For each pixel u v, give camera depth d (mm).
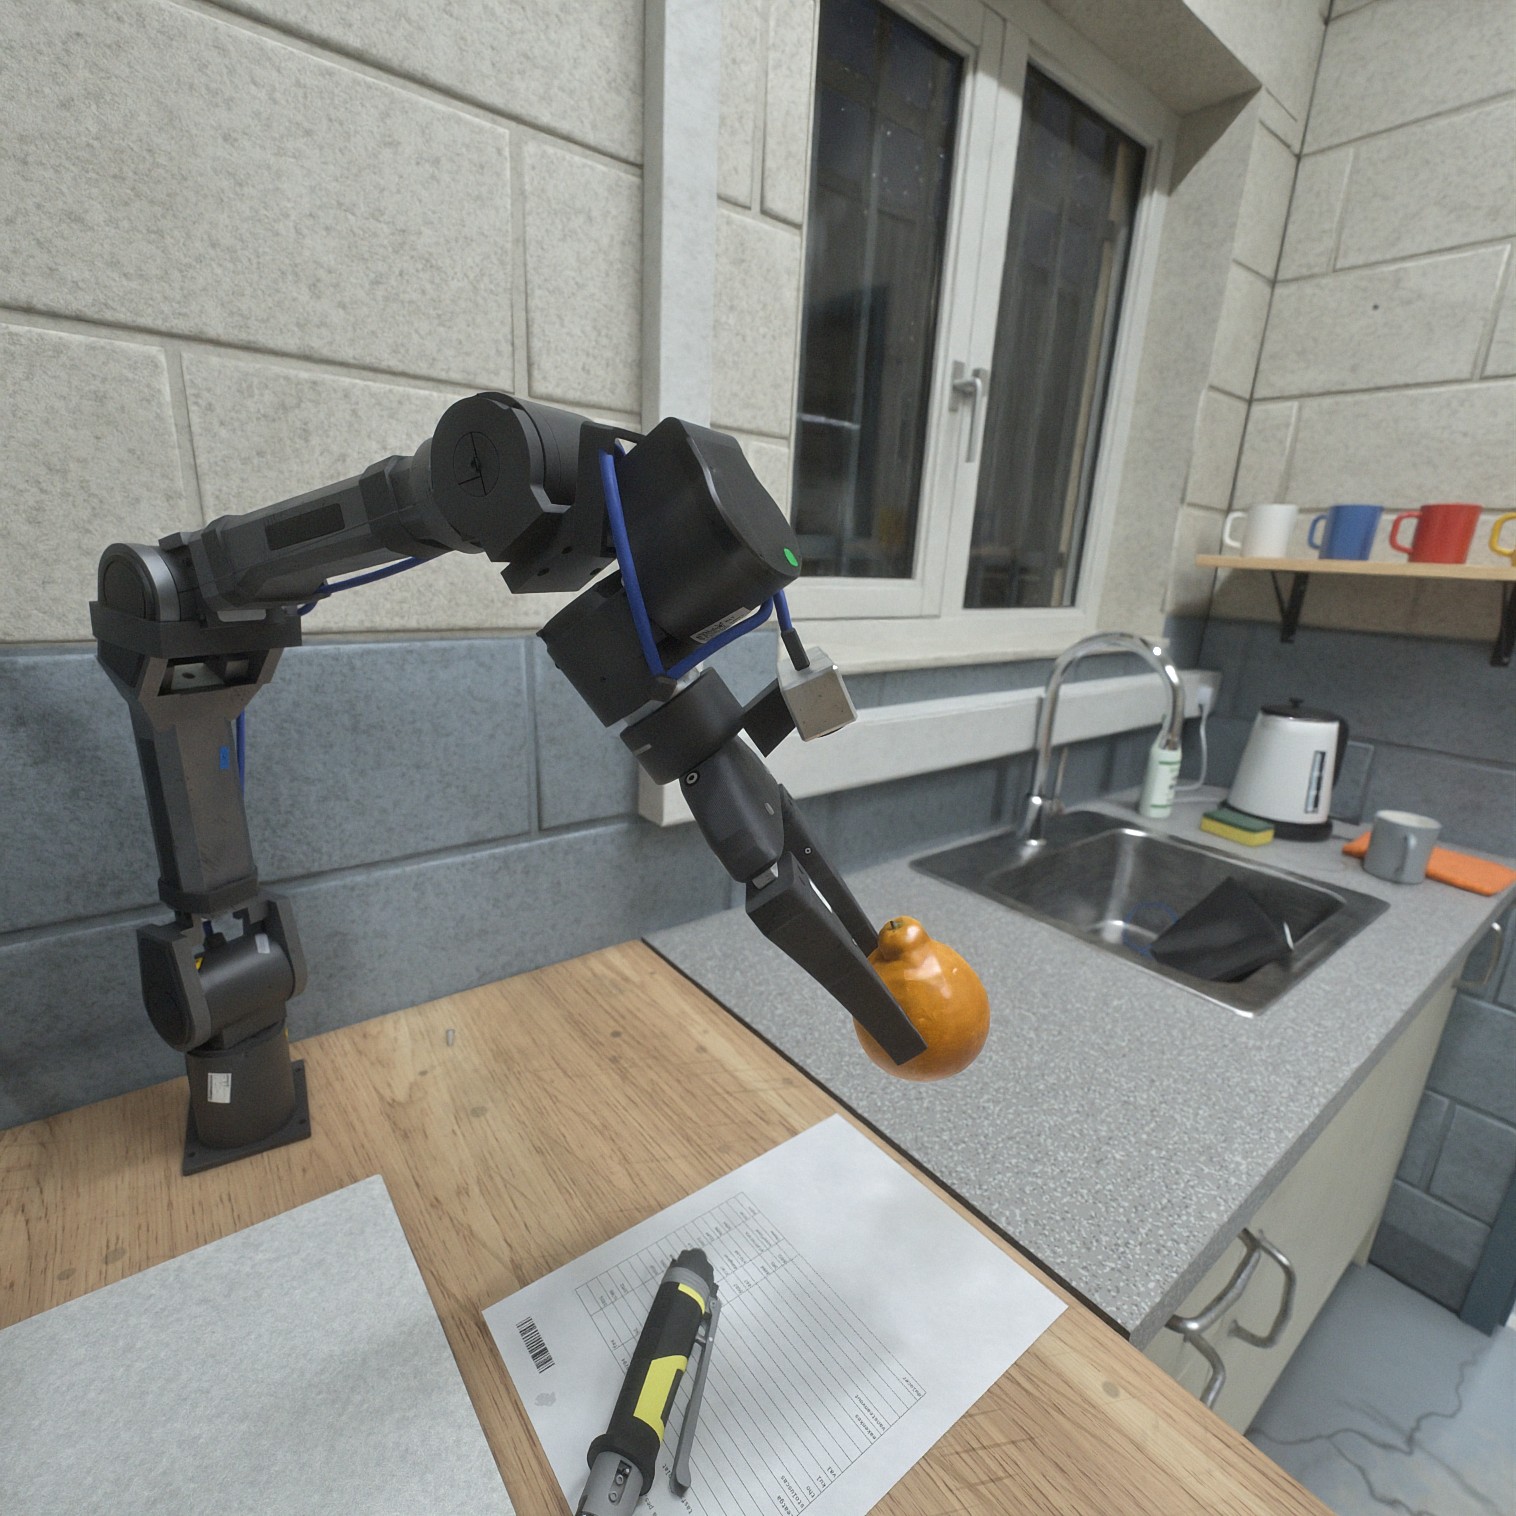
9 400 499
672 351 731
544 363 697
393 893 727
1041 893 1247
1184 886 1309
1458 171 1280
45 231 490
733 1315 470
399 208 603
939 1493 386
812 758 950
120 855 592
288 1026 698
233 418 570
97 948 597
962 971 379
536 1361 438
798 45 774
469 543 360
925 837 1229
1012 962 902
